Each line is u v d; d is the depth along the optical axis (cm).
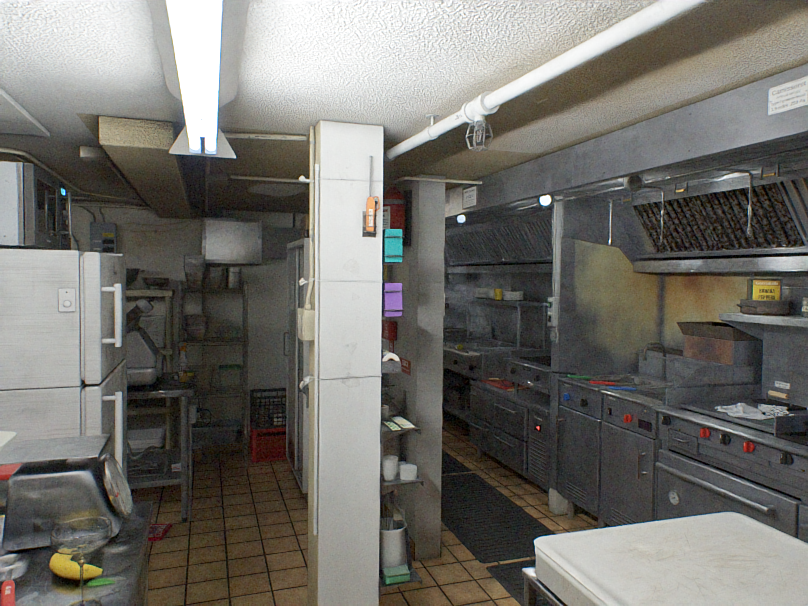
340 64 156.5
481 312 686.1
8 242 204.9
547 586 146.8
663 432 305.0
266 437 500.1
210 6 78.0
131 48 148.1
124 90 182.0
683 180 326.6
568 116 204.4
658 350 395.0
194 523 378.4
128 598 125.0
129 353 366.7
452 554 340.0
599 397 353.0
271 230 512.9
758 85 166.4
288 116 208.2
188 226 492.9
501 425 463.4
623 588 131.0
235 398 525.2
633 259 406.9
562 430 387.8
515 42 140.7
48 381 207.5
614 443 338.9
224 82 151.1
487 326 664.0
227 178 344.6
